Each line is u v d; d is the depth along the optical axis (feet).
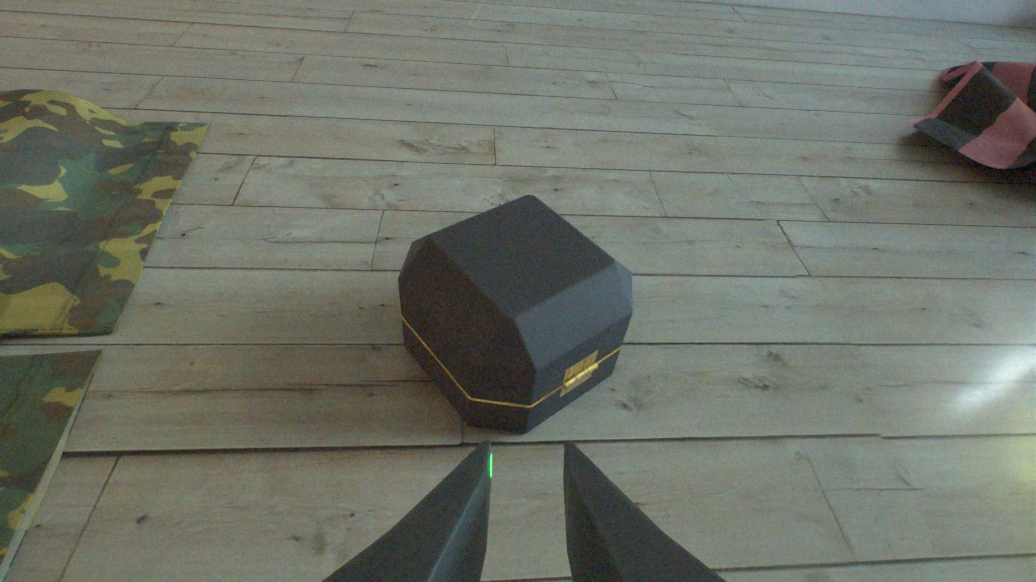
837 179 1.164
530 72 1.394
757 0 1.929
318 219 0.918
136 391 0.665
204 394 0.670
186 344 0.719
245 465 0.613
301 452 0.630
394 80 1.294
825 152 1.243
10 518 0.545
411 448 0.646
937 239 1.044
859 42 1.780
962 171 1.239
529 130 1.189
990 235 1.070
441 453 0.645
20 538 0.536
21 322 0.703
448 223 0.943
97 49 1.266
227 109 1.135
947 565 0.607
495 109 1.241
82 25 1.346
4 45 1.238
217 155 1.019
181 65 1.249
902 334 0.855
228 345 0.724
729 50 1.625
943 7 1.996
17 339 0.700
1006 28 2.037
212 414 0.653
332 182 0.994
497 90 1.307
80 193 0.892
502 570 0.561
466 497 0.311
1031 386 0.804
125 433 0.626
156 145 1.008
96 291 0.754
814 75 1.552
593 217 0.992
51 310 0.721
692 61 1.541
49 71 1.176
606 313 0.633
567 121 1.233
